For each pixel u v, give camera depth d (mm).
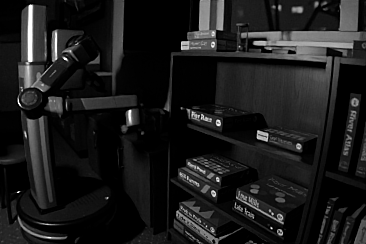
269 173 1255
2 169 1579
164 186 1532
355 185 656
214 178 1215
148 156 1413
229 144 1455
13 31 4647
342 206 758
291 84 1111
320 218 781
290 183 1119
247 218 1036
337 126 726
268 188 1072
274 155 877
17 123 3998
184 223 1416
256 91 1270
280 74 1150
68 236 1221
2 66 4673
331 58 676
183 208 1412
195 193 1264
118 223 1654
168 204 1459
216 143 1539
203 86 1437
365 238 664
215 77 1478
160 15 1774
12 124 3919
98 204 1393
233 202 1096
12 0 4473
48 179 1244
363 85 830
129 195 1720
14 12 4566
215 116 1134
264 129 1016
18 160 1455
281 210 900
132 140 1617
